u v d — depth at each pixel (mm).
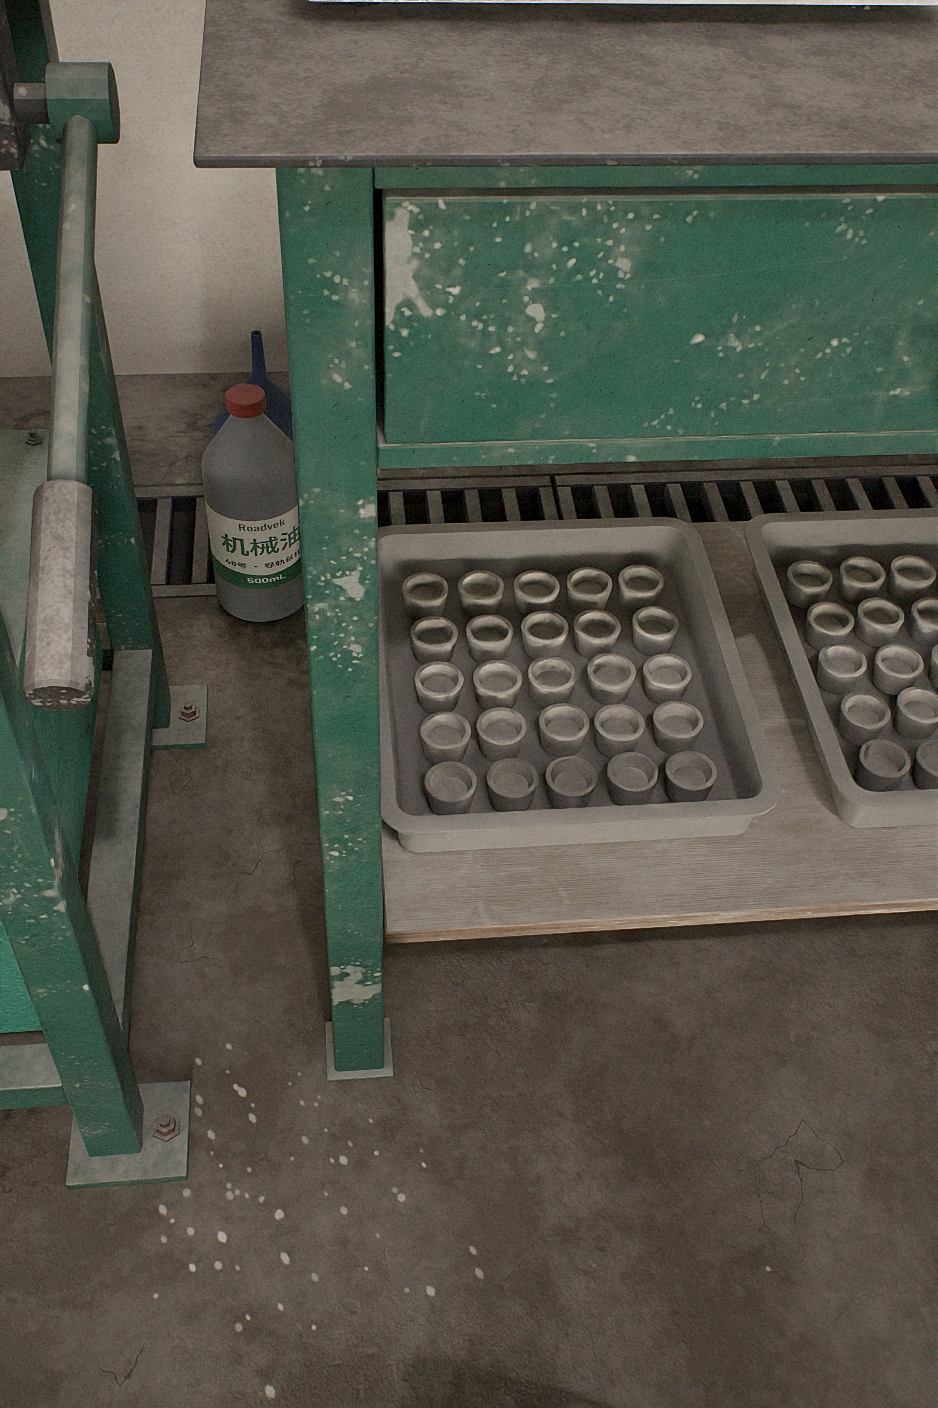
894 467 1710
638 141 547
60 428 641
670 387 659
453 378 643
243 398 1320
